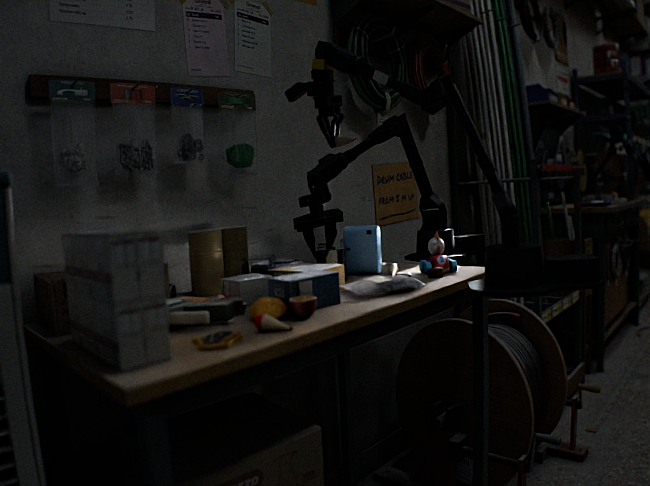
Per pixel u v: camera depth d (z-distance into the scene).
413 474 1.960
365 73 1.187
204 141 1.446
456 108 1.100
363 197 1.958
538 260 1.043
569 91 3.817
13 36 1.052
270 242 1.629
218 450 0.978
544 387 1.877
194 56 1.413
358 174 1.936
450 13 2.019
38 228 1.114
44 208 1.123
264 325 0.888
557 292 2.748
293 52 1.689
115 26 1.236
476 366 1.405
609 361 2.915
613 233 2.896
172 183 1.374
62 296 0.946
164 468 0.692
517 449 1.627
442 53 2.121
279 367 0.860
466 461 1.776
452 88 1.096
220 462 0.930
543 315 2.204
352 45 1.796
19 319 0.706
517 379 1.613
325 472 1.823
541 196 3.017
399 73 1.952
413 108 2.200
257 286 1.160
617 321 3.106
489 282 1.078
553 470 1.847
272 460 0.988
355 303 1.081
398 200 2.116
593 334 2.822
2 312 0.688
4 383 0.688
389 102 1.895
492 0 2.539
